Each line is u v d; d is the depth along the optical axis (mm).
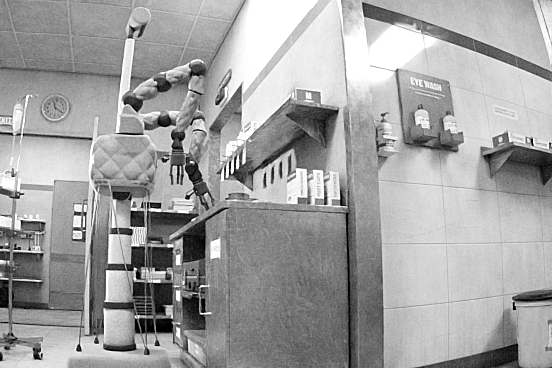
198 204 4539
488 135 2391
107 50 4378
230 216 1662
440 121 2241
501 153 2252
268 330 1631
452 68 2385
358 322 1710
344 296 1766
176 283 2850
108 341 2056
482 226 2241
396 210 2050
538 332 1883
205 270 1940
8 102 4471
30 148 6669
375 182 1855
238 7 3728
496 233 2274
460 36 2478
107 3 3548
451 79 2362
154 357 1979
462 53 2449
